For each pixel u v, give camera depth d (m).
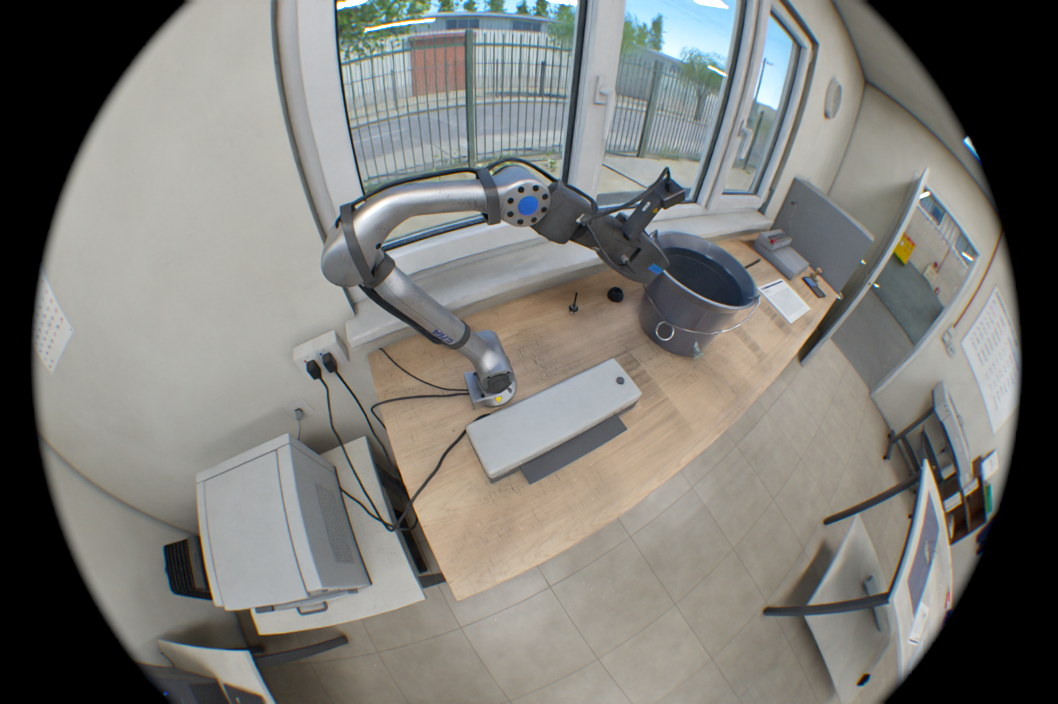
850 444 1.485
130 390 0.288
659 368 0.746
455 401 0.667
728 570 1.108
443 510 0.525
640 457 0.604
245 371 0.536
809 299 1.034
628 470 0.587
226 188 0.275
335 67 0.257
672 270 0.829
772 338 0.846
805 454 1.477
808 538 1.126
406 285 0.387
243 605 0.292
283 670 0.603
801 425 1.614
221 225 0.309
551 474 0.580
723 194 1.053
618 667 0.858
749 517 1.273
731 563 1.129
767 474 1.419
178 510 0.614
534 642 0.955
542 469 0.556
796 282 1.105
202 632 0.378
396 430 0.616
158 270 0.250
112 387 0.229
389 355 0.733
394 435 0.609
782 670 0.613
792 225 1.277
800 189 1.111
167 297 0.294
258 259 0.403
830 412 1.674
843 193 1.445
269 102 0.224
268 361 0.564
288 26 0.148
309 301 0.535
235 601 0.289
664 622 0.984
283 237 0.409
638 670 0.836
